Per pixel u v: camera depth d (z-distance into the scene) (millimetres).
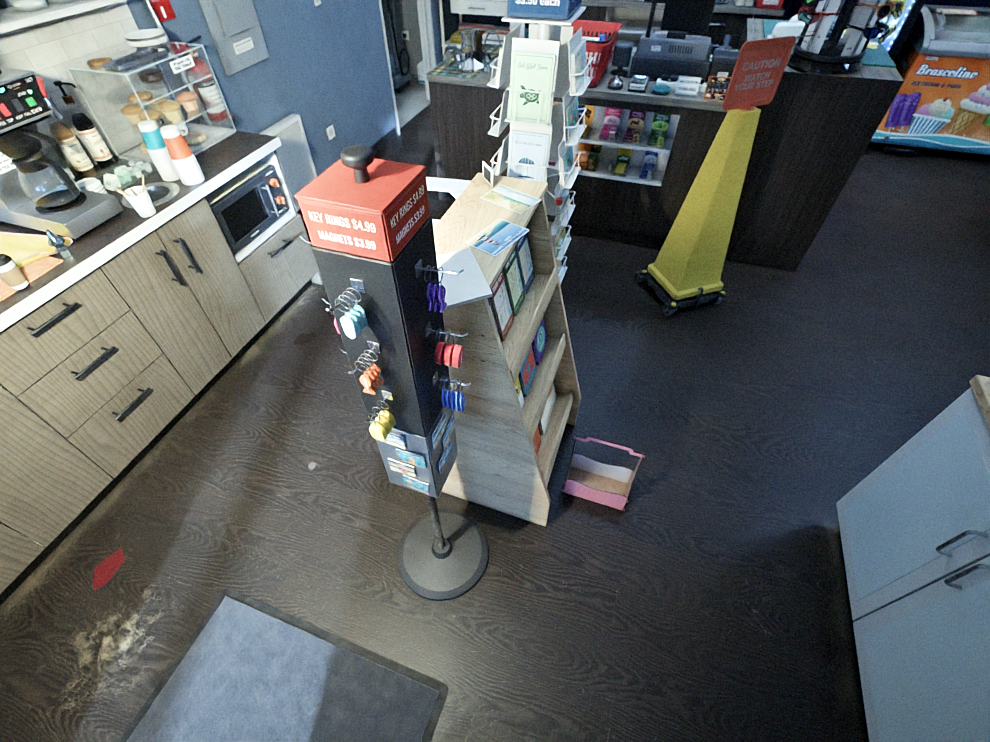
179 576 1796
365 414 2293
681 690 1523
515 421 1451
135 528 1928
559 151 1572
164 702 1523
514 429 1484
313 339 2651
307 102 3295
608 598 1713
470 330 1231
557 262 1999
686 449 2124
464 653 1605
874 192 3611
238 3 2572
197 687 1549
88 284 1691
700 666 1566
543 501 1752
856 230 3270
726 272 2983
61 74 1941
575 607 1695
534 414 1574
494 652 1605
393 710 1497
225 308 2301
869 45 2515
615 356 2517
